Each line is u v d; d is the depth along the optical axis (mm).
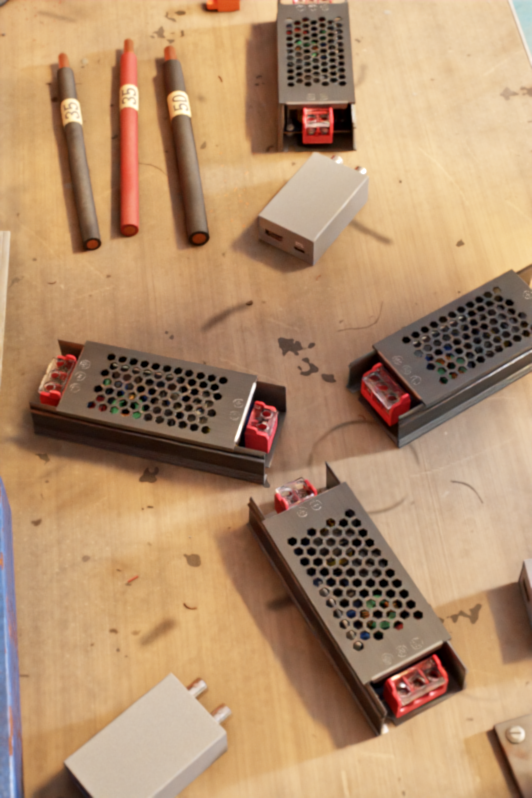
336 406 860
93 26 1086
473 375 833
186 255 938
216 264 933
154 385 833
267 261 934
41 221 960
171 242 946
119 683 751
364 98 1030
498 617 770
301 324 900
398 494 820
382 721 714
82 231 940
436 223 952
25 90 1043
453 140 1001
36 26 1088
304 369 878
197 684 729
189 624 771
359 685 722
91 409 824
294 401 863
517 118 1014
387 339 851
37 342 895
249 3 1100
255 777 717
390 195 969
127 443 834
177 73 1029
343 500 782
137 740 704
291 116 1003
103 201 971
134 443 832
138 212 954
